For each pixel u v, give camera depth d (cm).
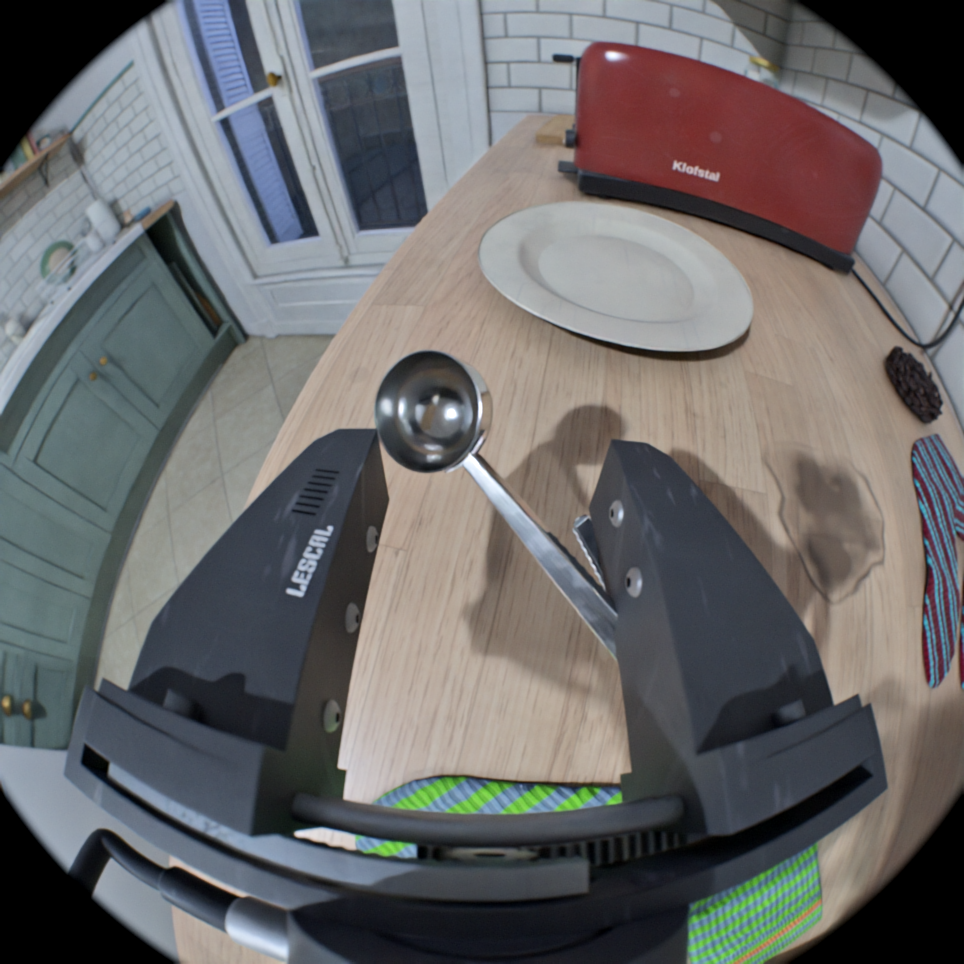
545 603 14.4
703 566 6.2
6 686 36.1
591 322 19.0
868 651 10.9
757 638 5.1
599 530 9.5
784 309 22.4
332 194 96.5
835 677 10.9
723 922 5.4
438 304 23.2
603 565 9.0
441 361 9.3
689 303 21.5
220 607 5.2
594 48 16.8
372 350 21.6
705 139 20.9
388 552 15.8
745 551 6.5
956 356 15.3
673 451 17.1
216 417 141.8
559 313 19.3
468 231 28.1
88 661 84.8
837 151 14.3
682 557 6.4
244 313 152.6
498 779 11.3
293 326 156.6
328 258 122.7
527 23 39.4
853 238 21.7
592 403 18.6
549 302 20.0
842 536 13.9
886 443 16.2
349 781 11.3
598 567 11.1
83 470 85.7
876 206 22.3
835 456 16.2
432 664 13.6
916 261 18.4
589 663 13.2
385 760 11.8
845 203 18.6
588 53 17.6
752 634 5.1
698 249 23.2
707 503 7.5
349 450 8.2
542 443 17.7
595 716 12.1
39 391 60.2
